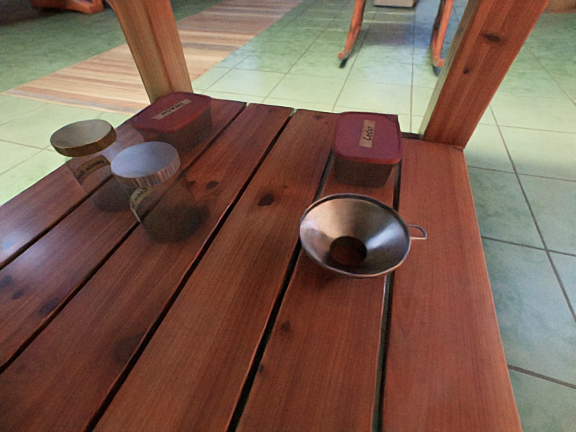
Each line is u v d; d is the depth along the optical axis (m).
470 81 0.493
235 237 0.419
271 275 0.373
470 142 0.973
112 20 2.345
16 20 2.317
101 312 0.341
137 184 0.329
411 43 1.767
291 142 0.595
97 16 2.445
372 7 2.518
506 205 0.757
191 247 0.408
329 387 0.281
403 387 0.280
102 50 1.785
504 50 0.450
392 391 0.278
